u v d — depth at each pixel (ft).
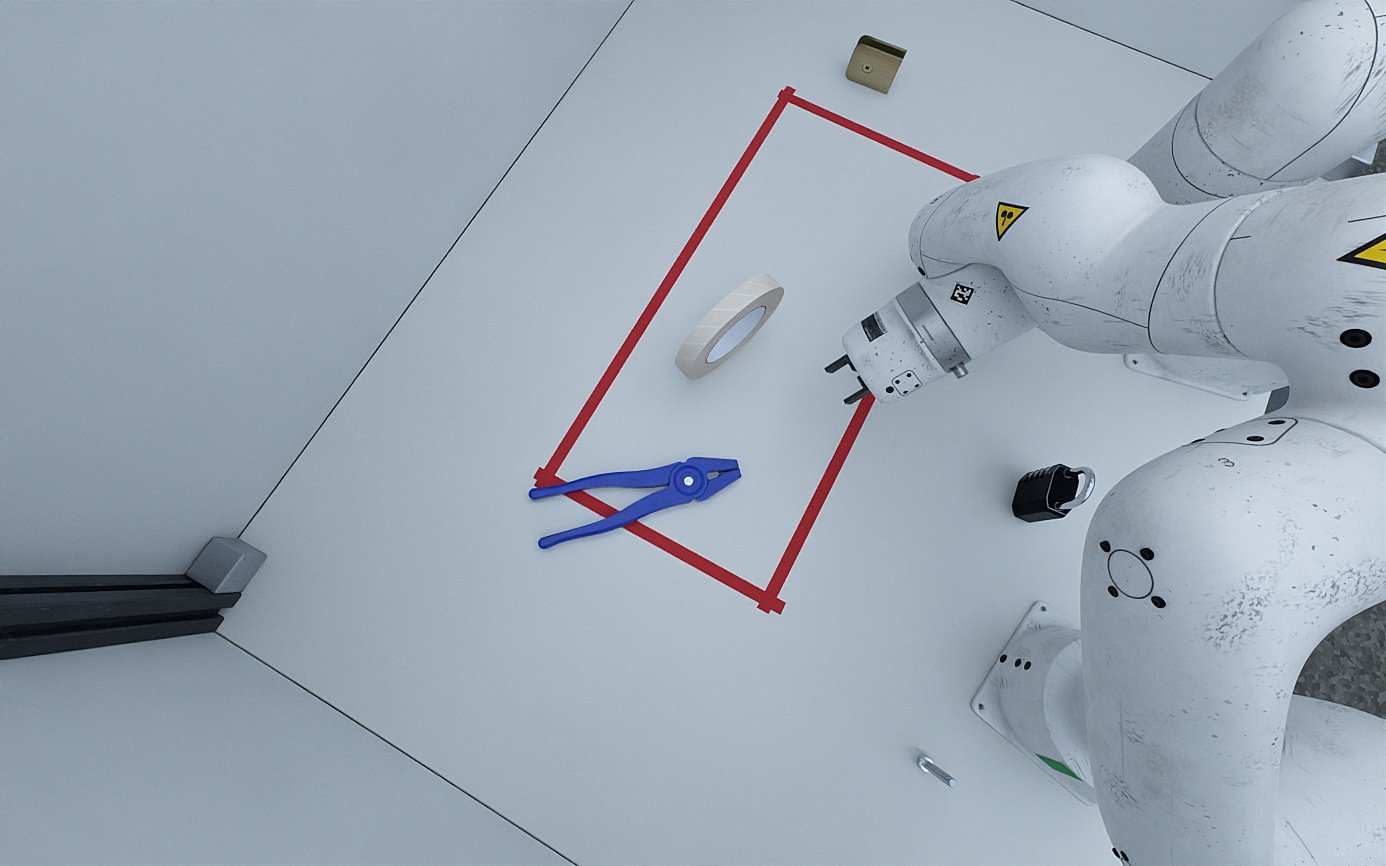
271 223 1.500
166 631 1.683
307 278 1.688
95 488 1.428
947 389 2.127
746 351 2.152
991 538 1.993
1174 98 2.469
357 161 1.647
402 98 1.683
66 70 1.019
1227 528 0.739
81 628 1.450
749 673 1.872
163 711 1.404
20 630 1.327
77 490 1.392
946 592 1.945
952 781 1.632
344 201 1.674
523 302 2.188
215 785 1.271
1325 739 1.058
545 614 1.908
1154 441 2.089
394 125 1.704
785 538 1.982
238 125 1.312
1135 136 2.419
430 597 1.915
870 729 1.835
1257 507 0.738
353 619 1.894
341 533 1.963
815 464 2.049
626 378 2.118
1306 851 0.956
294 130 1.435
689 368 1.857
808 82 2.466
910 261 2.258
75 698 1.299
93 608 1.429
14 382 1.173
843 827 1.766
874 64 2.359
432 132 1.855
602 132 2.387
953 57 2.511
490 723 1.823
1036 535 1.998
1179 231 0.967
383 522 1.975
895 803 1.784
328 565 1.936
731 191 2.324
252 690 1.681
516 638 1.888
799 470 2.042
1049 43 2.535
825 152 2.379
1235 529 0.736
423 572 1.935
